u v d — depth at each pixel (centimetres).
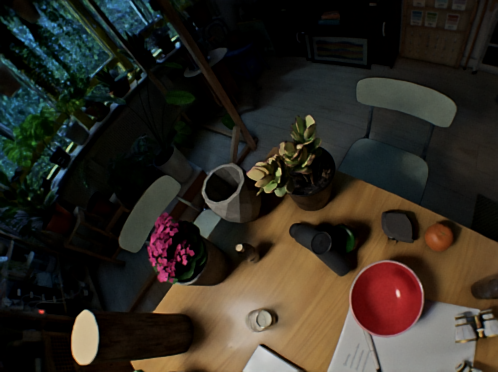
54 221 113.8
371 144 85.2
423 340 28.5
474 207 86.1
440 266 33.8
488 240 30.5
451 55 127.9
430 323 29.4
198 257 42.1
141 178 145.1
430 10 111.8
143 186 163.8
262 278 49.6
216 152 196.1
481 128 101.9
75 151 163.2
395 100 63.6
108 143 181.9
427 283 33.5
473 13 89.5
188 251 40.1
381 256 40.8
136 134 201.9
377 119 143.8
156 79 178.0
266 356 38.0
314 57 207.1
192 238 44.5
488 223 78.1
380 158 81.1
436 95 49.5
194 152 210.5
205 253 43.3
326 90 181.5
